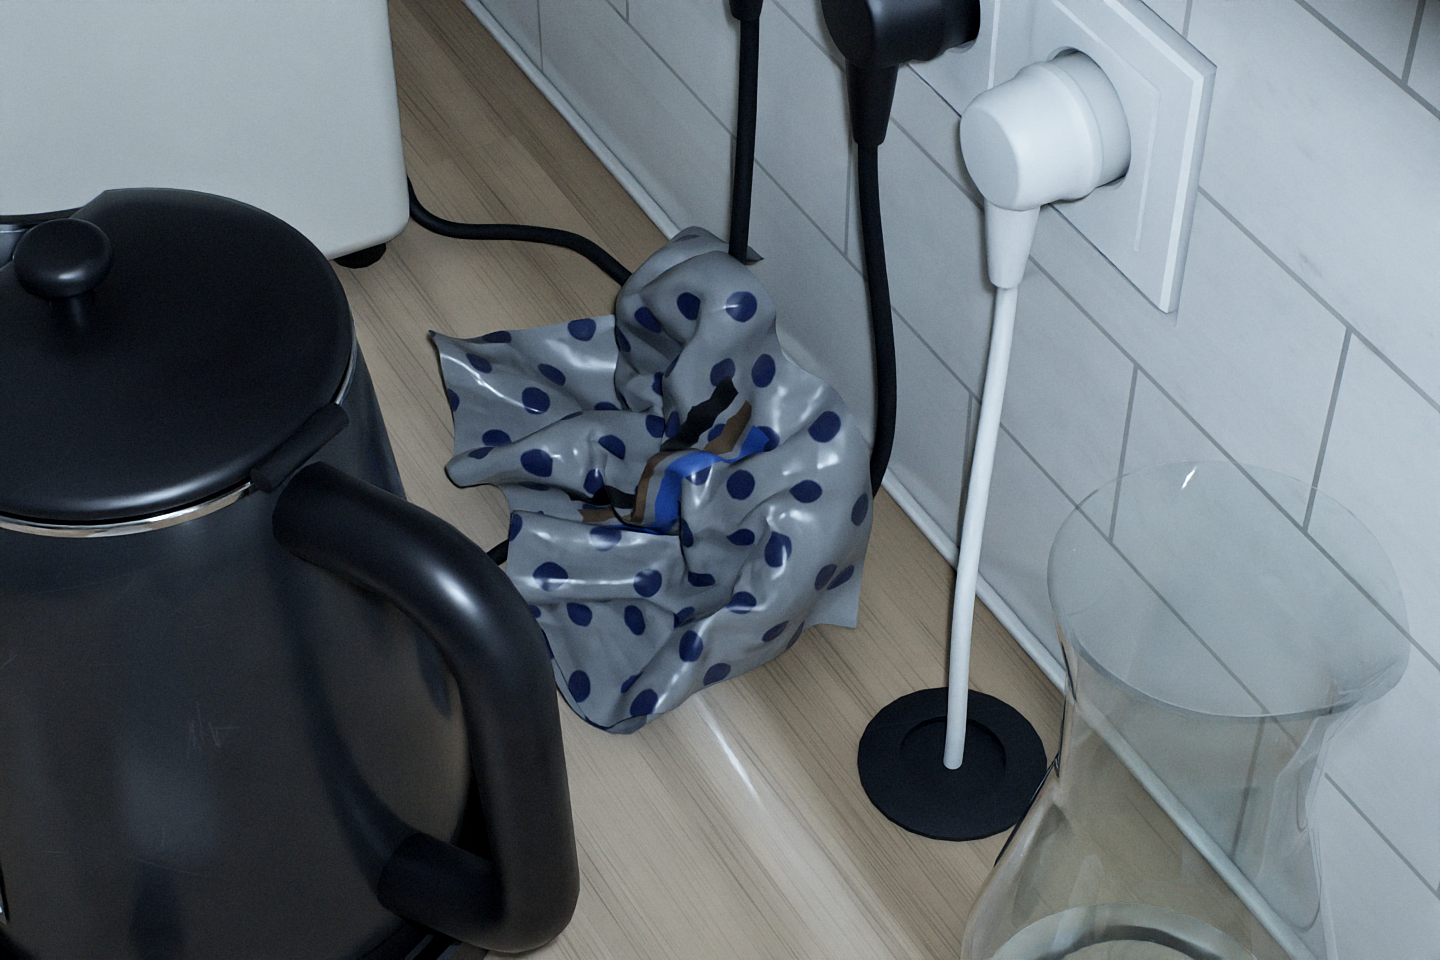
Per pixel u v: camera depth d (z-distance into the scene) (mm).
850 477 859
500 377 941
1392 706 726
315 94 952
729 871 840
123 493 650
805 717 881
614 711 873
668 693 860
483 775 687
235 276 696
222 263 699
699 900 833
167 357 674
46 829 726
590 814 855
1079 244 780
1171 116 707
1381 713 733
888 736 871
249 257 702
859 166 819
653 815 855
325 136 966
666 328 910
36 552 659
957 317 865
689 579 895
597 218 1049
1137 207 736
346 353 686
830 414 857
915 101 835
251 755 710
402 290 1021
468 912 747
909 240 874
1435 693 706
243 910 744
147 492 650
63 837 725
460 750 796
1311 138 663
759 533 868
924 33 769
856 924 826
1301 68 656
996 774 865
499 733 670
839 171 900
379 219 1003
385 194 997
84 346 676
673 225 1041
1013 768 863
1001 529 894
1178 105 702
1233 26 674
